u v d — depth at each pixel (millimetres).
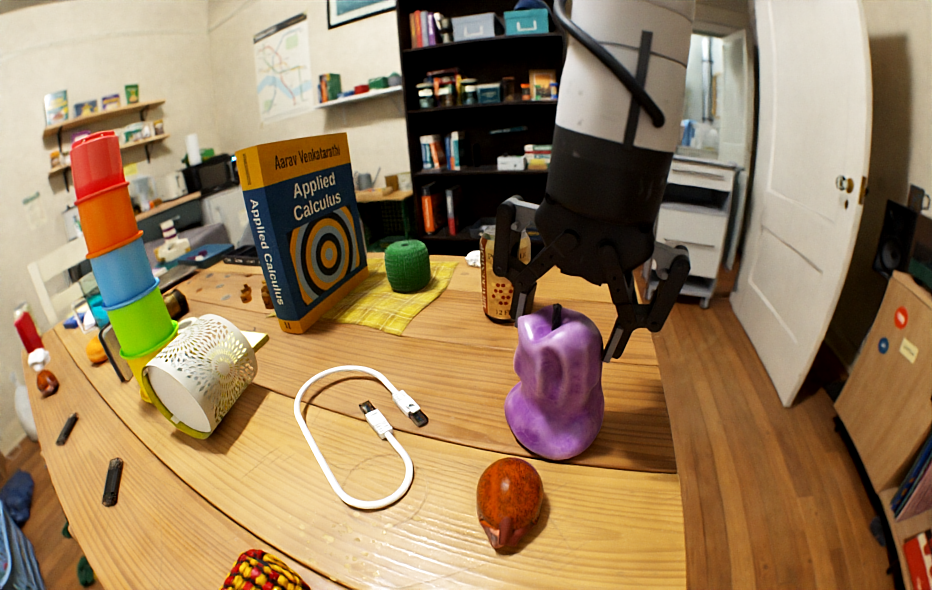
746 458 895
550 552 195
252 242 1309
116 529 170
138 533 176
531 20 1192
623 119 145
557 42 1306
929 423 297
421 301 538
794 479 745
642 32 118
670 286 198
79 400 320
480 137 1790
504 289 437
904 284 499
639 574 167
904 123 513
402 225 2258
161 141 1882
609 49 131
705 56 2636
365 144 2061
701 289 1797
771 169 1241
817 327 870
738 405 1120
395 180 1954
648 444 265
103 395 338
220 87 2157
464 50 1471
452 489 251
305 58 1868
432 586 180
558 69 1486
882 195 805
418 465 274
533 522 206
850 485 602
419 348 429
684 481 893
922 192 427
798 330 1018
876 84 622
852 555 393
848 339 1125
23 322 387
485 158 1839
